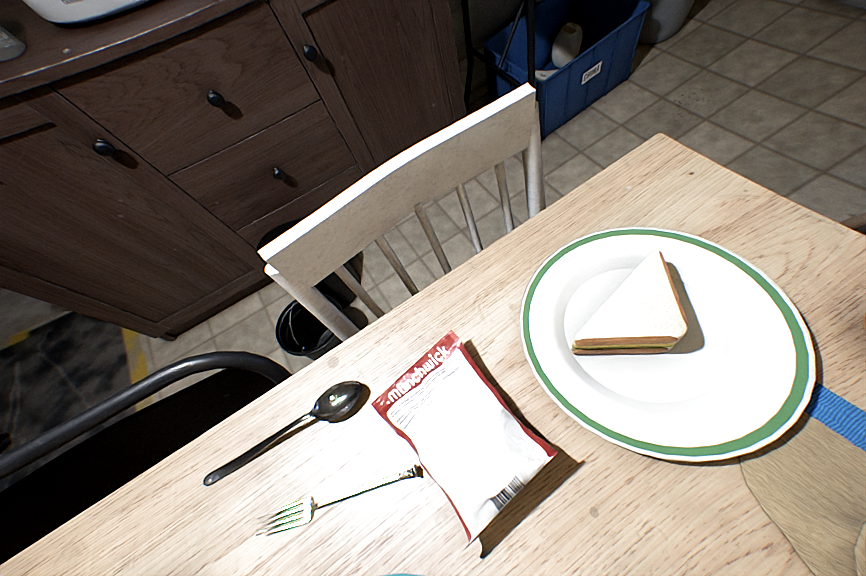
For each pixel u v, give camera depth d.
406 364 0.457
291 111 1.098
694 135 1.491
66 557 0.432
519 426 0.368
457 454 0.365
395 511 0.387
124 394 0.465
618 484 0.364
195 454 0.455
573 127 1.635
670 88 1.627
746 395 0.367
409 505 0.387
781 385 0.366
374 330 0.488
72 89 0.876
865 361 0.383
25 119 0.879
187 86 0.952
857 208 1.245
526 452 0.355
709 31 1.732
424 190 0.488
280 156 1.167
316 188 1.304
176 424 0.553
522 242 0.511
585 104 1.639
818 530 0.327
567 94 1.530
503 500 0.342
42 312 1.651
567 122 1.655
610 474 0.369
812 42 1.585
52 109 0.884
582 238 0.474
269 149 1.137
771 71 1.561
